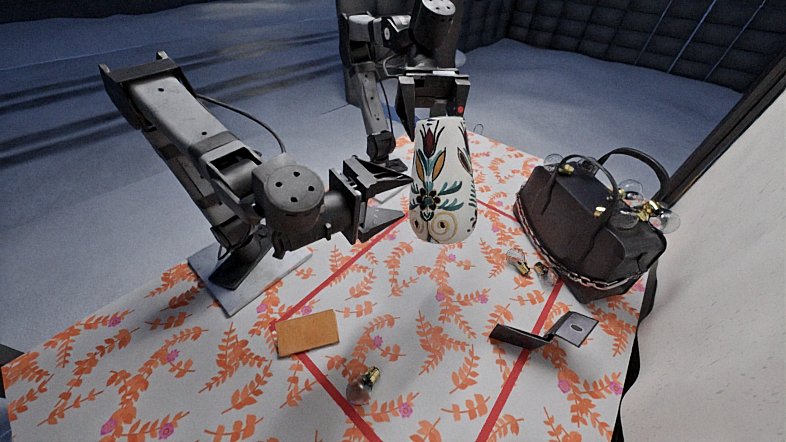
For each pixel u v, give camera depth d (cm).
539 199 69.6
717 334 40.1
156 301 60.2
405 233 76.6
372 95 78.4
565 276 65.3
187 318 57.8
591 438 45.4
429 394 49.4
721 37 315.0
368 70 76.1
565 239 63.5
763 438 27.4
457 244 74.4
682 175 77.6
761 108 61.7
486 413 47.6
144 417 45.5
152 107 34.9
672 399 39.1
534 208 71.9
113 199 176.9
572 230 61.1
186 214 166.6
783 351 28.6
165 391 48.3
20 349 113.1
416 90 50.0
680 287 56.6
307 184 28.9
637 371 75.5
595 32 389.0
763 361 30.0
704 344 41.2
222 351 53.4
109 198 177.5
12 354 83.3
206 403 47.3
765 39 294.7
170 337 54.9
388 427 45.8
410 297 62.9
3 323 117.9
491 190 91.2
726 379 33.0
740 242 46.8
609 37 381.7
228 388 49.0
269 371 51.2
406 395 49.2
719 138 69.4
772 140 55.1
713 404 33.4
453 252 72.4
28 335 116.3
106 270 138.1
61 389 47.8
